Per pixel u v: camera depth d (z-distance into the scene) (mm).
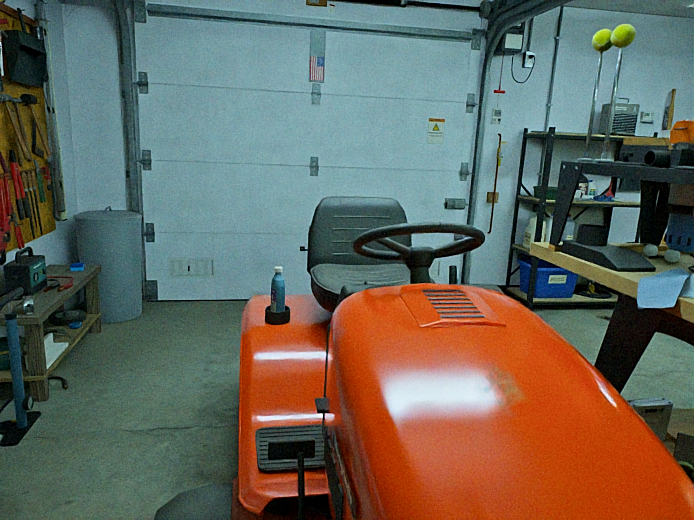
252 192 3907
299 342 1831
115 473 1963
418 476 755
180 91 3662
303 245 4071
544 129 4257
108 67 3604
